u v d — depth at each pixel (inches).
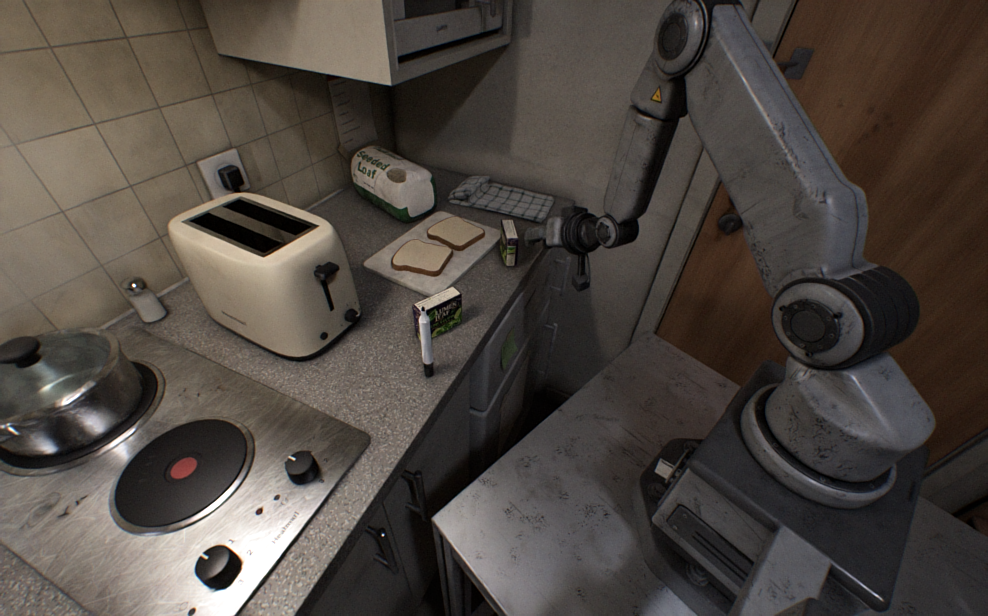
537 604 18.93
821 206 12.71
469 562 20.06
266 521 19.42
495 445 47.54
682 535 17.78
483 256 36.97
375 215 41.62
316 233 24.92
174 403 23.92
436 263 34.38
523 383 51.99
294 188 39.45
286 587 17.71
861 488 13.89
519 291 35.34
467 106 45.01
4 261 22.91
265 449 22.10
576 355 61.04
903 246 36.44
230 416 23.47
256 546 18.61
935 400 43.41
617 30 35.50
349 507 20.31
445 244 37.31
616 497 22.83
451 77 43.82
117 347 22.22
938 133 31.24
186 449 21.54
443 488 36.98
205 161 30.80
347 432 23.10
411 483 28.85
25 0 20.76
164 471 20.63
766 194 14.27
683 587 18.72
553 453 24.62
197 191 31.29
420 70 27.86
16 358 19.29
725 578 17.13
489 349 32.63
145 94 26.48
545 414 67.18
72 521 18.99
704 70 15.28
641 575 20.03
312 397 24.99
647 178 20.13
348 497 20.67
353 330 29.39
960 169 31.94
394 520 27.99
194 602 16.96
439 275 34.01
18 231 23.06
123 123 25.90
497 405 41.77
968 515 48.20
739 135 14.65
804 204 13.12
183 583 17.43
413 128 49.38
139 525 18.76
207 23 28.48
